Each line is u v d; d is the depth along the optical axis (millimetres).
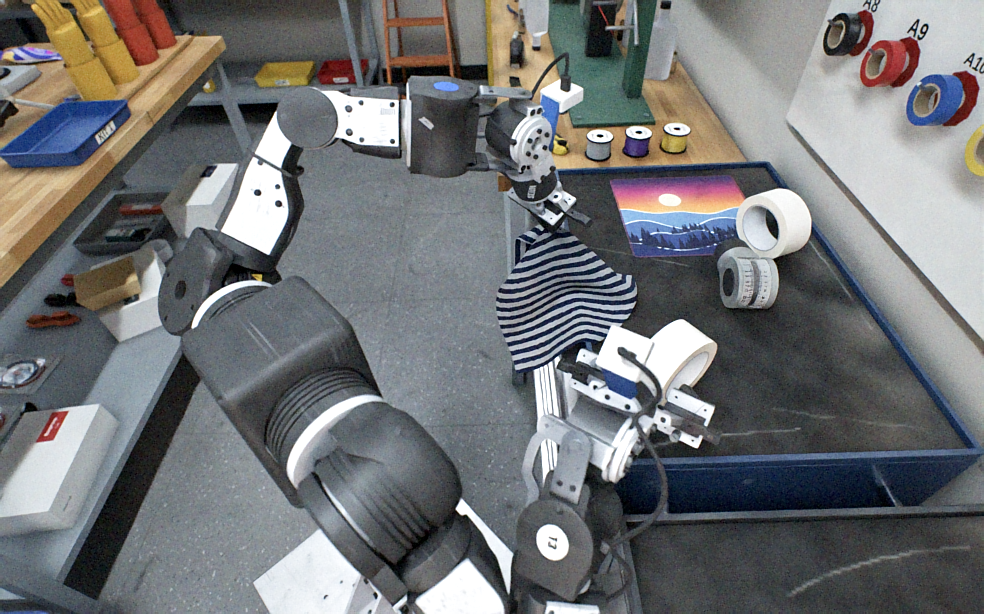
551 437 421
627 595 553
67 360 1676
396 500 371
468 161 576
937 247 696
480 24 3545
